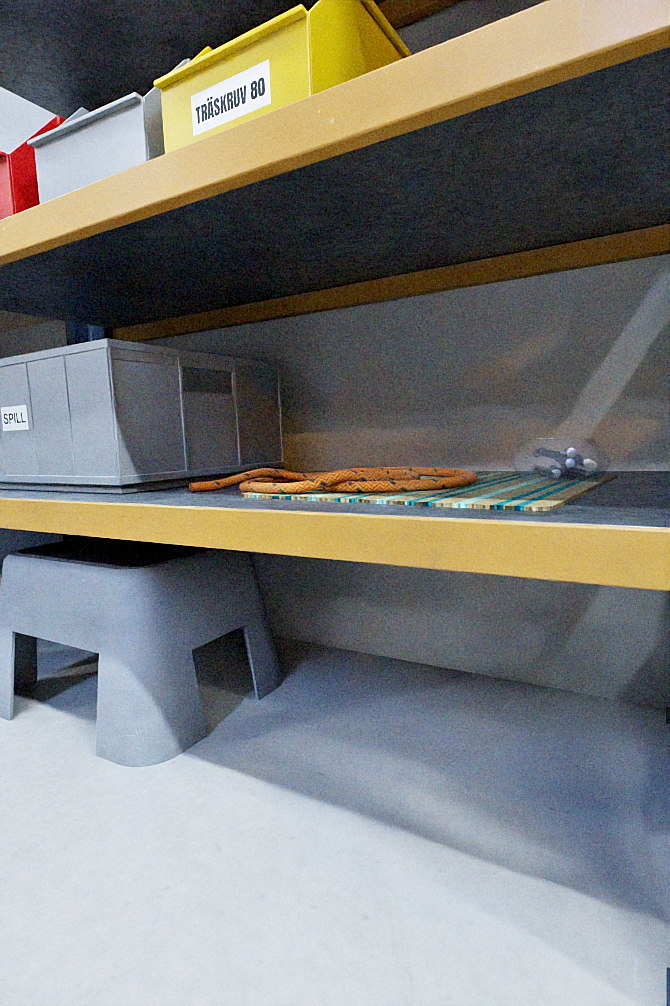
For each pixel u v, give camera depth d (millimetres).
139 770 631
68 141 532
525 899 440
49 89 929
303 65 400
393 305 841
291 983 379
